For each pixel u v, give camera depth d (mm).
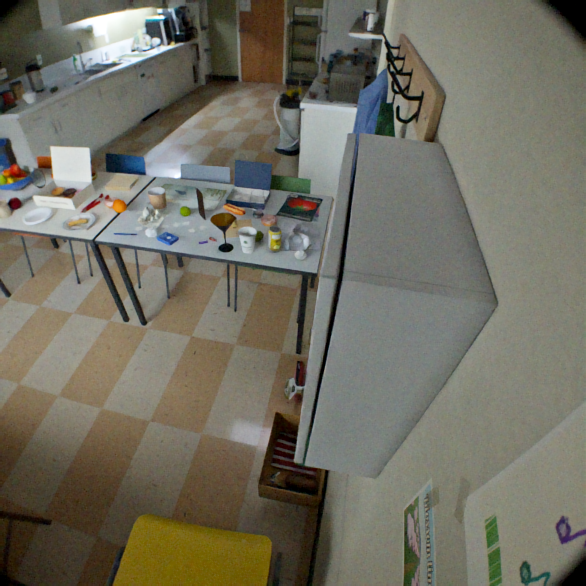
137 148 4461
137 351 2181
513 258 263
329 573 898
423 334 319
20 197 2111
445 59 552
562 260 199
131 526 1483
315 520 1536
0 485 1548
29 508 1490
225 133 4855
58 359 2113
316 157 3329
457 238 340
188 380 2044
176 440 1787
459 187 418
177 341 2246
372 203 383
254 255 1717
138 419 1861
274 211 2010
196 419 1874
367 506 624
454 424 323
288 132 4187
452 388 345
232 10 6153
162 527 938
